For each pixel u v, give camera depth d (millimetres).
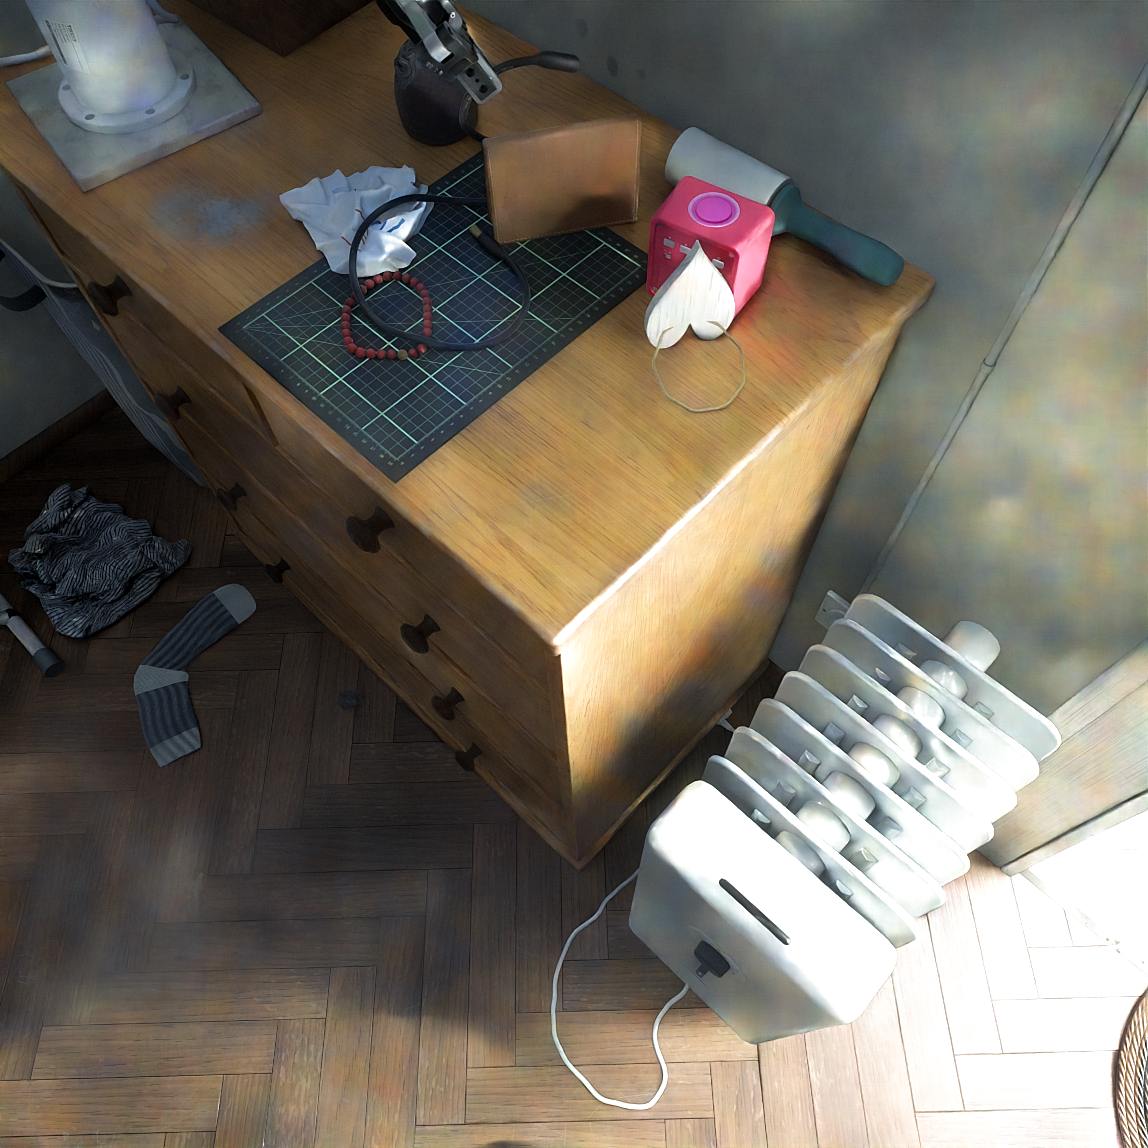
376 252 767
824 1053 1301
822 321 752
